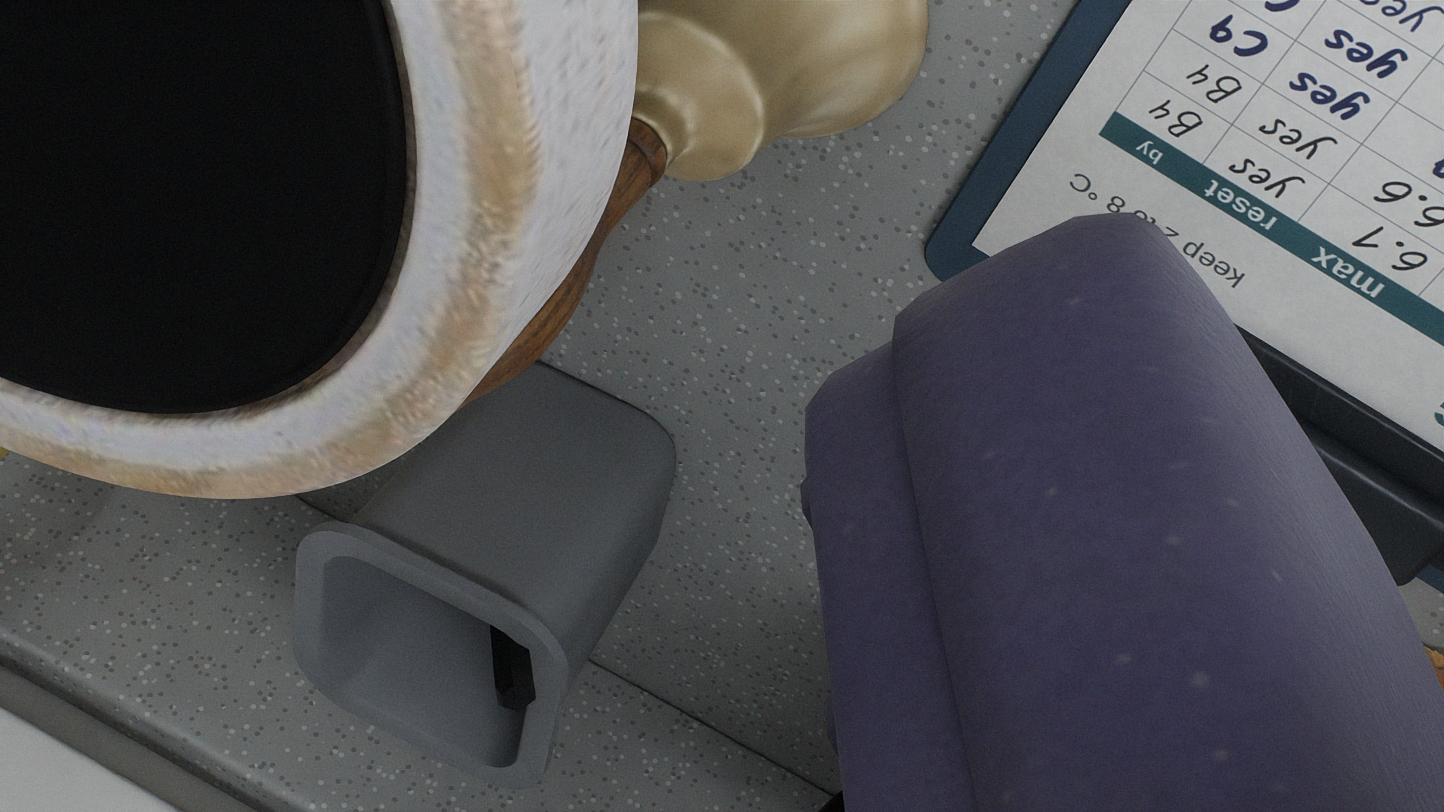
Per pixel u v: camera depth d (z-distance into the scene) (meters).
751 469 0.640
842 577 0.053
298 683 0.704
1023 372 0.054
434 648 0.646
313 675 0.634
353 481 0.732
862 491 0.055
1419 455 0.521
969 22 0.507
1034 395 0.053
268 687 0.701
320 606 0.609
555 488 0.612
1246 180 0.496
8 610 0.697
